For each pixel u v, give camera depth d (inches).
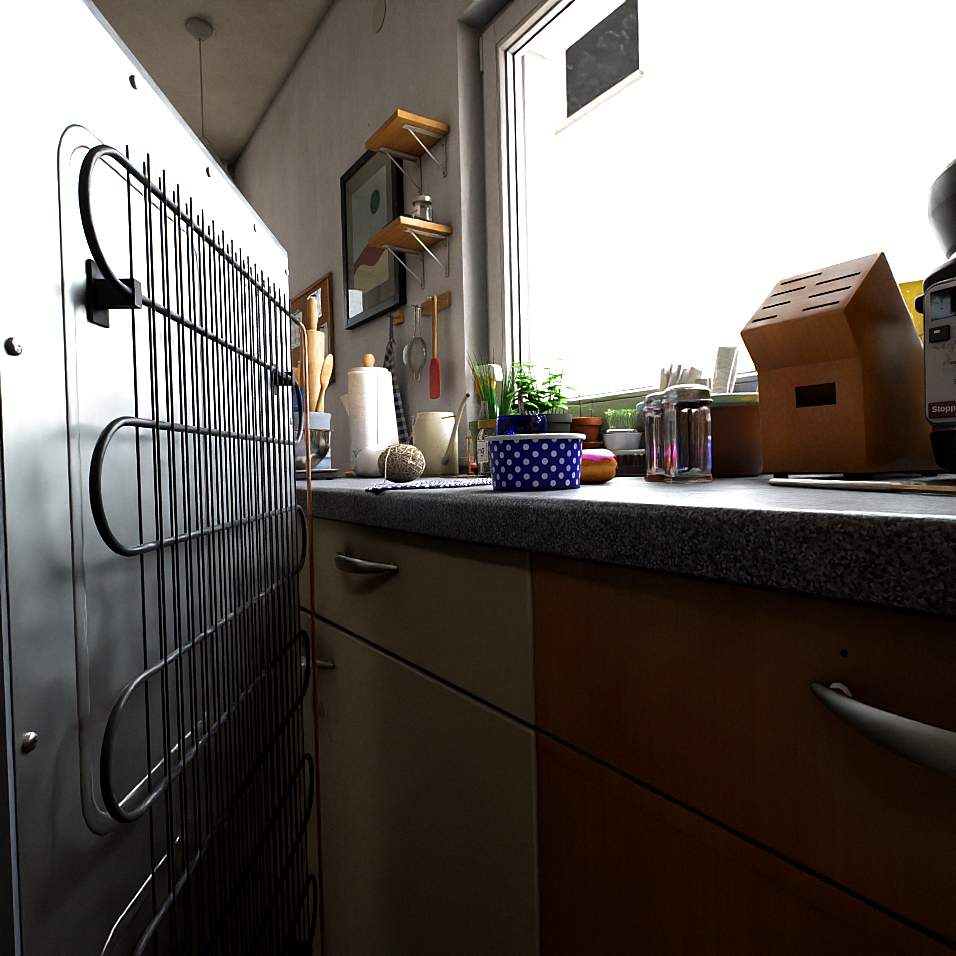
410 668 26.67
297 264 105.82
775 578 12.24
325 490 32.19
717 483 25.23
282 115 109.77
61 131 12.38
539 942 20.08
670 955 15.63
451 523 22.05
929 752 9.69
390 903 28.96
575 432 50.50
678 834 15.31
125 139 14.86
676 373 44.49
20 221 11.12
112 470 13.92
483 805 22.33
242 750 21.83
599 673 17.36
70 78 12.72
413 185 72.39
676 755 15.28
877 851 11.58
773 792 13.24
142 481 15.26
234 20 93.19
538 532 18.14
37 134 11.64
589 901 17.98
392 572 27.56
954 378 20.44
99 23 13.86
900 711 11.19
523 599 20.06
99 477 11.93
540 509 18.04
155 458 14.64
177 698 15.52
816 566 11.58
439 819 24.96
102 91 13.91
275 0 89.42
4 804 10.51
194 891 17.62
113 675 13.75
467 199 64.74
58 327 12.12
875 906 11.69
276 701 24.09
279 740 26.37
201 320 17.64
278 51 100.35
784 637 12.93
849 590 11.11
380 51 78.16
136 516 14.93
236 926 18.39
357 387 63.74
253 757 22.98
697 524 13.68
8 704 10.56
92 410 13.20
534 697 19.93
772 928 13.35
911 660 11.03
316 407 59.97
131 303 13.36
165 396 16.61
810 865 12.63
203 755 18.49
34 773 11.11
